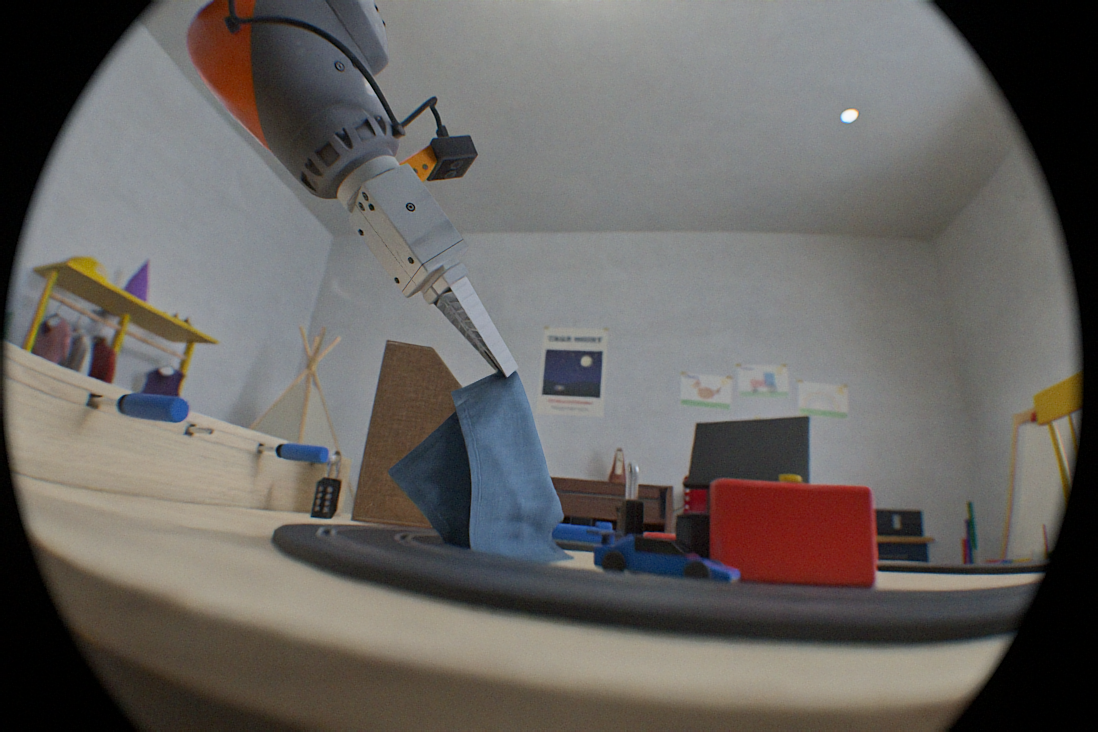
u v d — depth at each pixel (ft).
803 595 0.646
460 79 7.127
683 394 9.271
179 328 6.490
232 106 1.149
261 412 9.707
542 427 9.500
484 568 0.700
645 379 9.490
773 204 9.180
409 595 0.553
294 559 0.717
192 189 7.597
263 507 2.251
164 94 6.714
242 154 8.657
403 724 0.319
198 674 0.350
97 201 5.873
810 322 9.334
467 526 1.276
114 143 5.983
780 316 9.471
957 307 8.633
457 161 1.432
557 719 0.307
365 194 1.219
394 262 1.345
